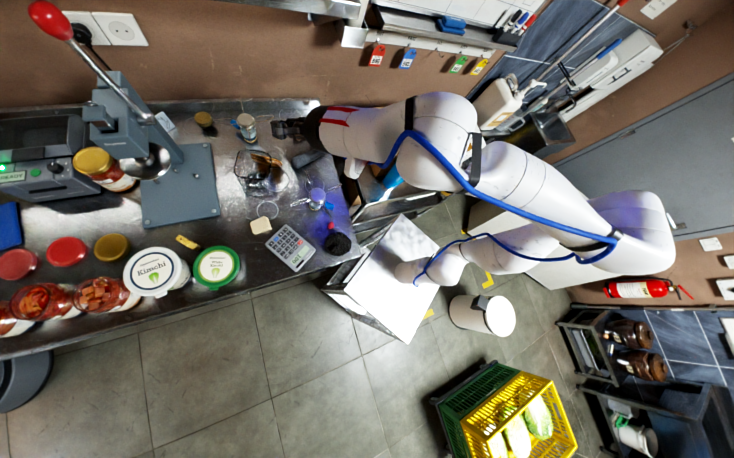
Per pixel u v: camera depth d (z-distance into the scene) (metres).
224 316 1.327
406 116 0.238
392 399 1.485
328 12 0.448
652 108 1.579
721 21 1.206
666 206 1.609
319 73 0.866
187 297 0.629
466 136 0.224
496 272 0.483
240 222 0.743
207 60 0.685
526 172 0.230
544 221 0.241
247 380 1.264
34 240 0.546
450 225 2.128
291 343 1.399
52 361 0.996
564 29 1.009
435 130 0.216
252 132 0.806
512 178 0.230
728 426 1.390
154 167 0.527
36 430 0.902
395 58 0.909
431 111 0.220
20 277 0.506
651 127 1.606
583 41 1.129
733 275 1.350
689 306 1.567
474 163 0.221
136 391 1.085
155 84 0.697
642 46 1.149
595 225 0.245
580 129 2.018
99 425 0.993
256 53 0.716
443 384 1.629
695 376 1.563
